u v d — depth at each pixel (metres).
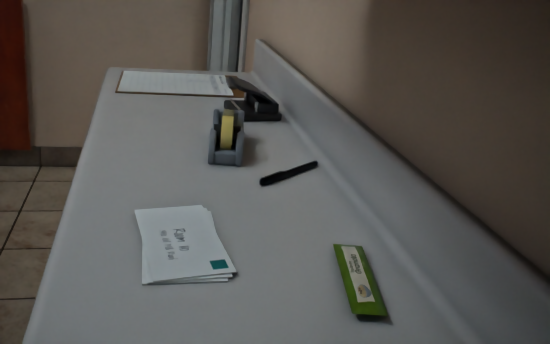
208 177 0.844
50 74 2.810
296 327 0.520
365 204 0.775
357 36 0.888
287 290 0.577
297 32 1.236
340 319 0.537
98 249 0.624
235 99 1.295
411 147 0.705
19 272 2.026
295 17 1.254
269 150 0.980
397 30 0.748
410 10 0.712
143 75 1.437
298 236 0.689
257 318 0.529
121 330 0.497
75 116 2.908
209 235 0.662
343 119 0.867
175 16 2.816
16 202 2.547
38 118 2.878
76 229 0.662
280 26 1.392
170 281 0.570
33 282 1.974
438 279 0.583
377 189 0.738
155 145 0.959
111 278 0.572
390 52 0.768
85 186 0.779
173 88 1.332
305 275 0.606
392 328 0.530
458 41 0.602
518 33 0.506
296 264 0.626
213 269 0.593
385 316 0.547
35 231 2.313
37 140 2.918
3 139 2.810
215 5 2.743
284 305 0.552
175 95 1.287
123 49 2.829
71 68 2.817
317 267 0.624
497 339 0.486
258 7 1.664
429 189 0.612
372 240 0.694
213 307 0.539
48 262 0.601
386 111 0.778
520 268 0.464
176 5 2.797
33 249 2.180
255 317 0.530
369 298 0.546
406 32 0.722
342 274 0.598
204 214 0.713
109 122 1.059
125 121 1.073
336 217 0.748
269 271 0.608
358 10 0.885
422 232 0.618
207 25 2.860
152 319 0.515
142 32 2.815
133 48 2.836
